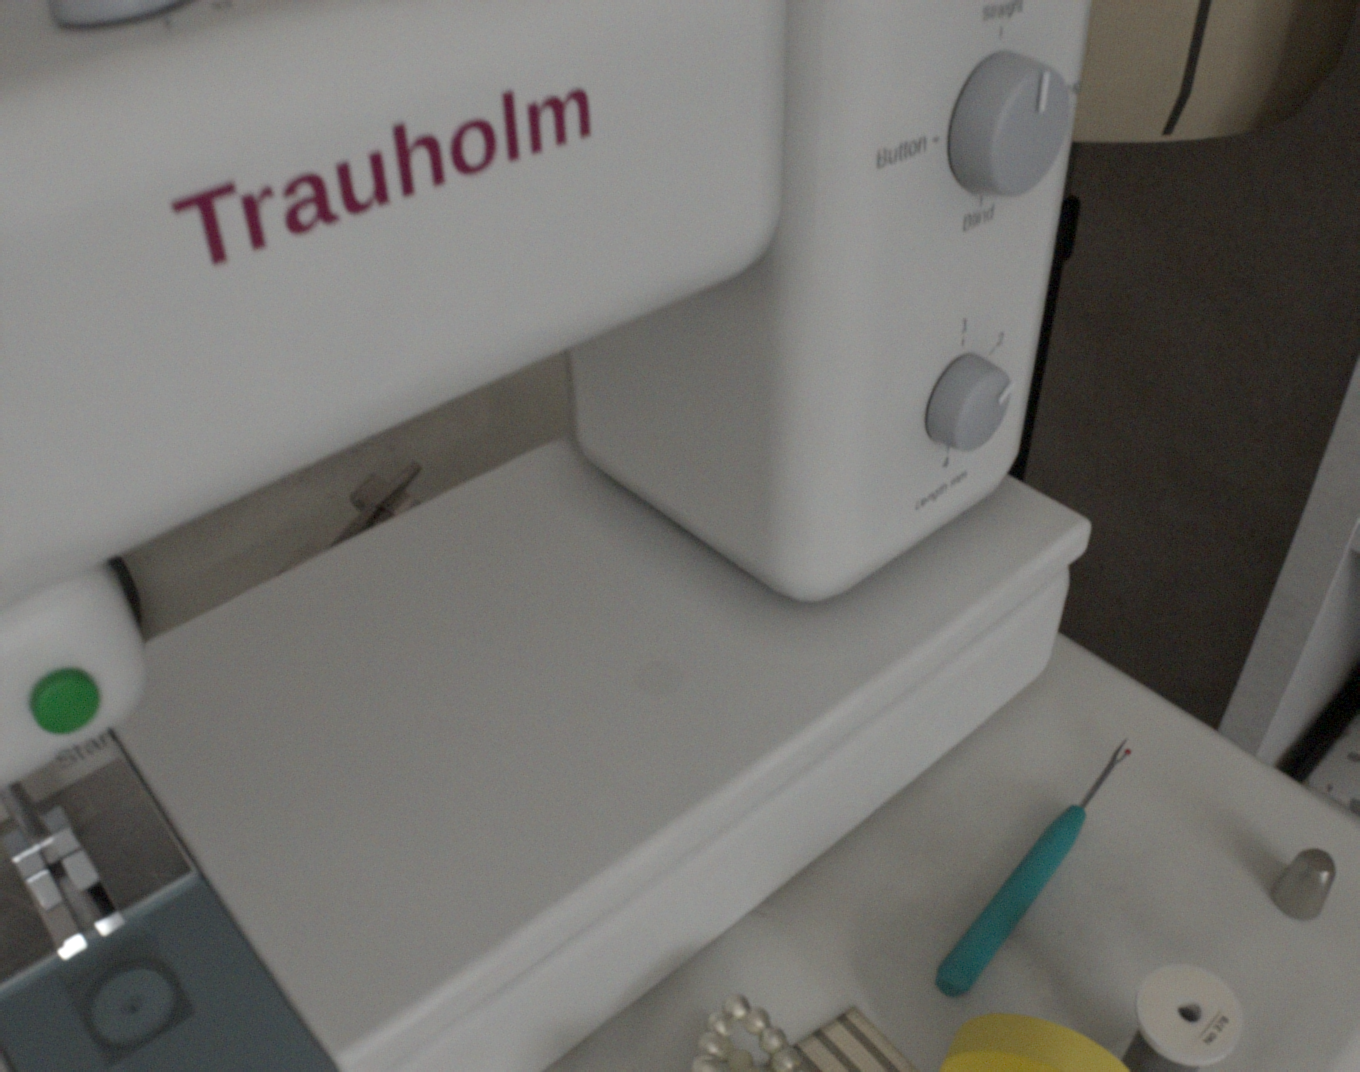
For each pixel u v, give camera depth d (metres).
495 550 0.402
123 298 0.186
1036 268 0.349
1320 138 0.818
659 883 0.324
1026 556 0.394
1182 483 1.055
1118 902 0.386
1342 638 0.741
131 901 0.293
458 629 0.372
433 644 0.367
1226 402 0.983
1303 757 0.883
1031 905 0.387
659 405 0.367
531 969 0.302
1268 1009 0.352
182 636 0.371
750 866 0.352
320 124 0.196
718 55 0.247
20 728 0.209
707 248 0.273
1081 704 0.456
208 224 0.190
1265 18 0.553
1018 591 0.391
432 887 0.298
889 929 0.382
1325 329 0.883
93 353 0.187
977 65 0.283
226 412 0.210
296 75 0.191
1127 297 1.014
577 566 0.395
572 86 0.226
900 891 0.393
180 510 0.216
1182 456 1.042
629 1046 0.352
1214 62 0.562
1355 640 0.788
